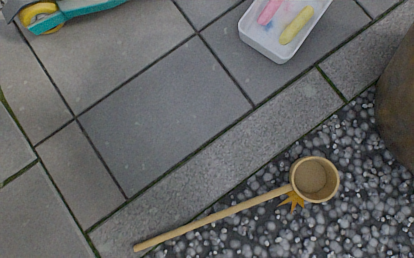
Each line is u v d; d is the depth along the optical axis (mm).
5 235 473
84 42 525
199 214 471
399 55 363
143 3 533
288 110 489
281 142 480
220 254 458
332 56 501
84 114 502
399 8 511
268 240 458
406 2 513
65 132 498
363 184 469
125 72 512
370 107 483
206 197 470
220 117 491
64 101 512
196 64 509
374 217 460
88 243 470
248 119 489
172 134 490
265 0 516
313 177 458
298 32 506
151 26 524
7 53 527
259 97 494
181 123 492
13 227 475
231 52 510
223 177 474
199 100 498
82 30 529
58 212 476
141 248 448
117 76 511
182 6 528
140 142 490
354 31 507
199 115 493
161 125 493
